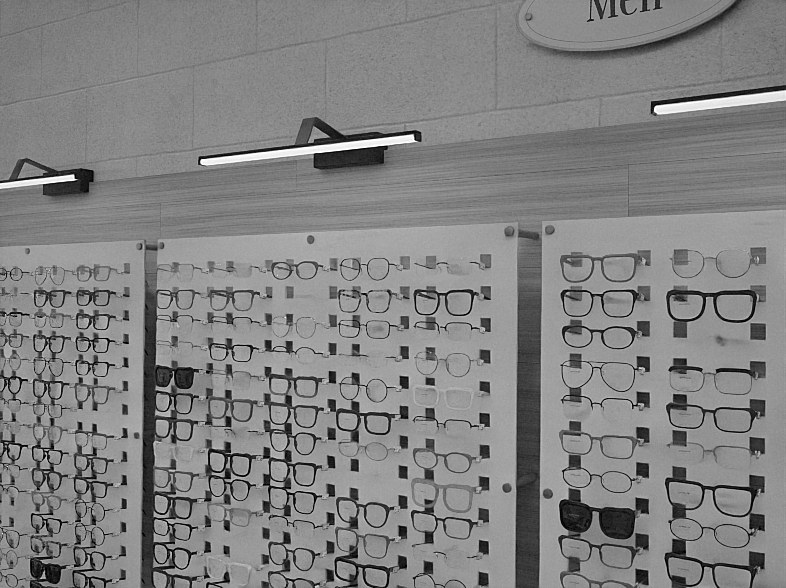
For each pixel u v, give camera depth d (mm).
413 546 1635
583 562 1508
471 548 1631
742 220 1370
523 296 1710
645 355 1453
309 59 2047
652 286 1448
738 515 1309
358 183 1939
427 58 1864
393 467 1733
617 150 1608
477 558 1586
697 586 1400
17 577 2435
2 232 2707
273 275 1840
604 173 1621
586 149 1641
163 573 2012
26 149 2673
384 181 1900
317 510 1839
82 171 2454
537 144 1698
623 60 1622
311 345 1855
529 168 1707
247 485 1873
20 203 2656
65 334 2330
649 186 1573
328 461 1975
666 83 1577
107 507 2222
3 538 2475
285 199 2059
